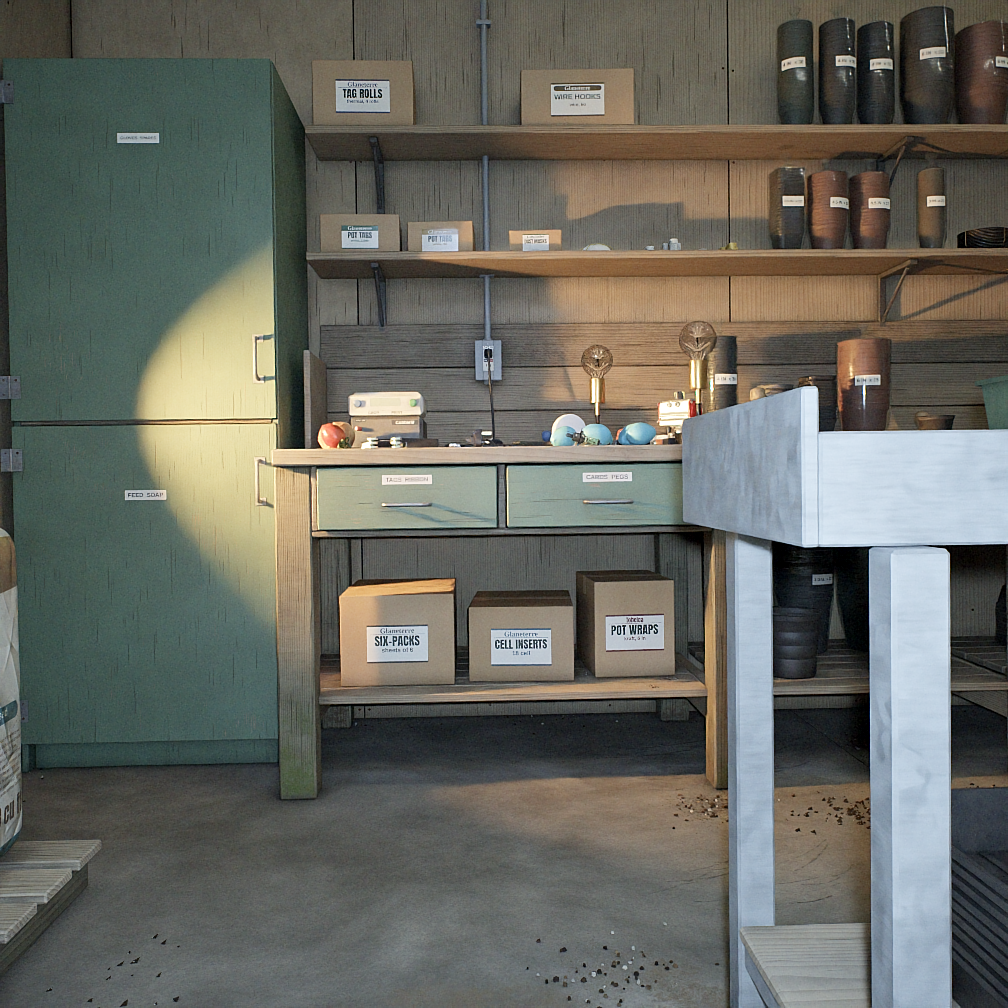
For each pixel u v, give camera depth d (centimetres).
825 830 205.6
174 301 250.8
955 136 288.0
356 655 246.1
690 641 309.6
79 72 248.9
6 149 248.7
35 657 251.3
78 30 299.5
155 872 188.2
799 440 64.4
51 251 249.5
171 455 251.5
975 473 64.2
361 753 267.9
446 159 302.6
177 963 152.6
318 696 234.6
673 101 306.2
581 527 230.6
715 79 306.5
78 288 249.9
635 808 220.7
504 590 307.3
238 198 250.9
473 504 227.4
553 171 305.3
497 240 305.1
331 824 213.1
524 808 221.7
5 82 248.1
